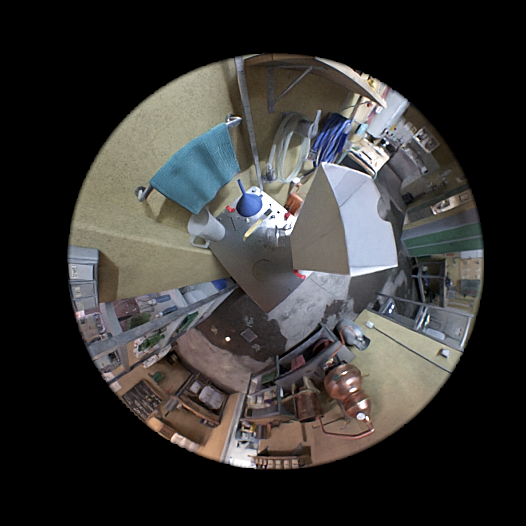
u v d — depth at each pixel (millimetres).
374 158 466
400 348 362
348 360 710
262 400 677
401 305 1215
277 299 413
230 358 1187
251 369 1172
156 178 87
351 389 302
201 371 1141
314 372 705
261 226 431
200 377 1121
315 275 1272
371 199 107
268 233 416
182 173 128
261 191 443
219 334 1218
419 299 1202
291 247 420
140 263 139
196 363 1157
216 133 101
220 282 999
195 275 464
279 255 424
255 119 137
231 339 1214
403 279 1252
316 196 129
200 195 221
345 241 85
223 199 385
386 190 1389
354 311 1234
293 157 412
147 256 154
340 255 97
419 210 971
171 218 240
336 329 1219
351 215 169
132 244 98
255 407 1049
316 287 1262
